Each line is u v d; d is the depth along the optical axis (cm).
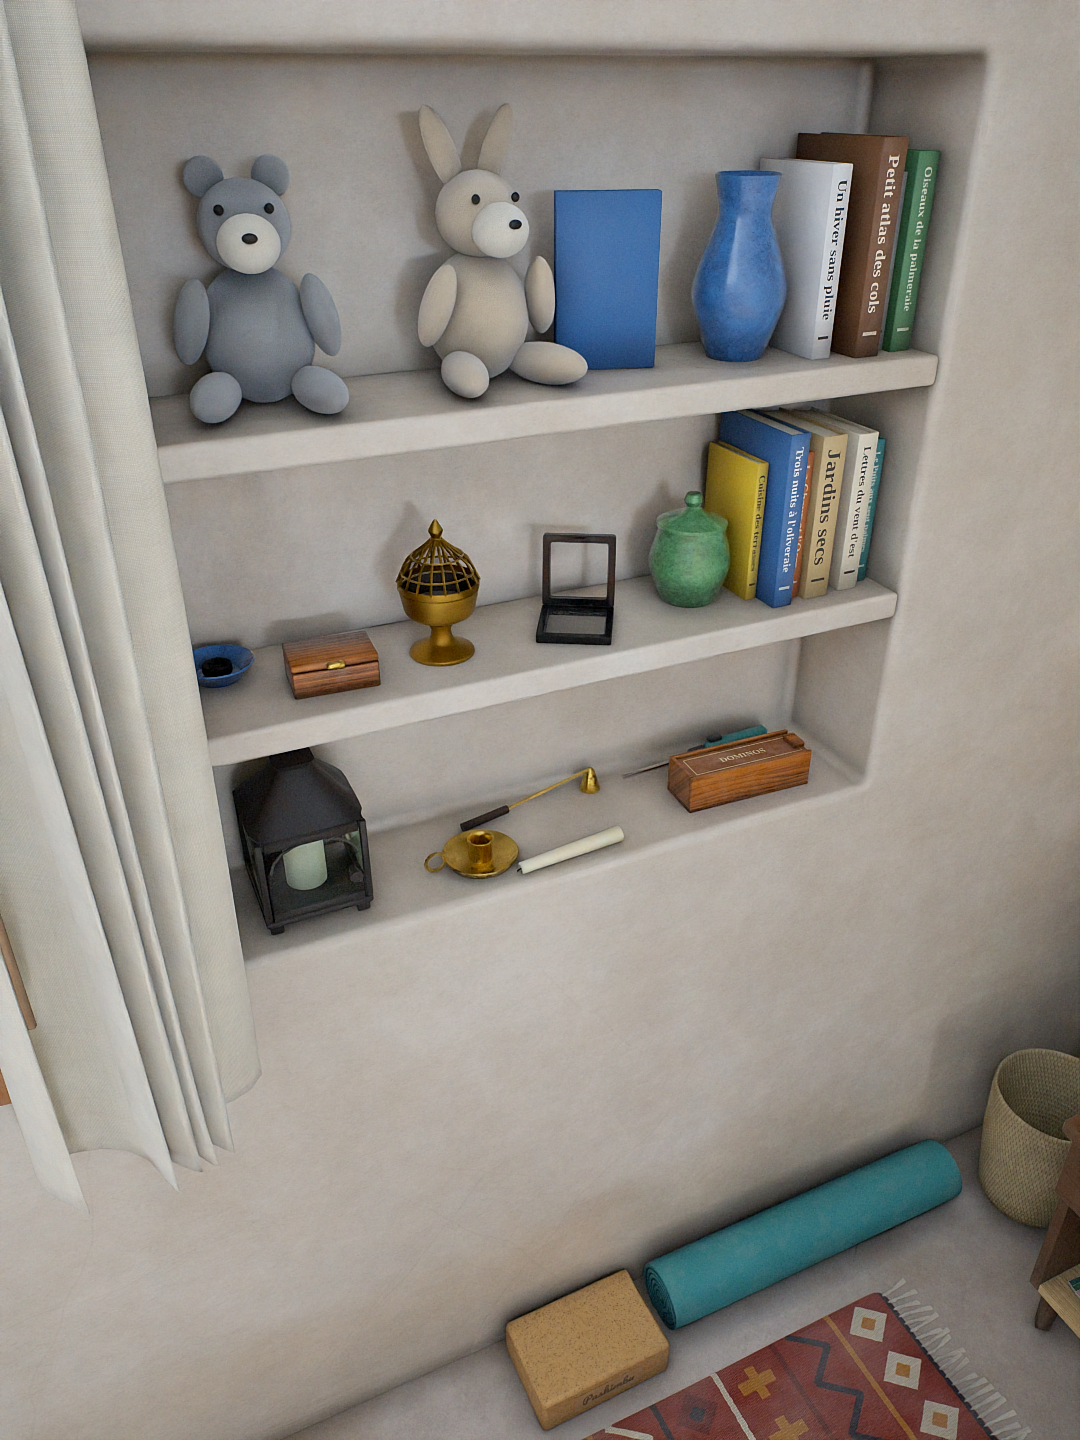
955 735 160.1
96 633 82.5
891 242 120.8
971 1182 209.8
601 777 159.5
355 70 106.1
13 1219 128.1
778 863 156.6
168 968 99.2
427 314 108.1
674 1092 171.8
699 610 137.9
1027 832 179.6
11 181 66.3
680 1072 170.0
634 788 157.0
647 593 142.5
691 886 151.1
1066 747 173.2
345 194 110.8
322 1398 170.1
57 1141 98.7
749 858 153.5
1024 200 121.6
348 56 104.7
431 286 106.9
